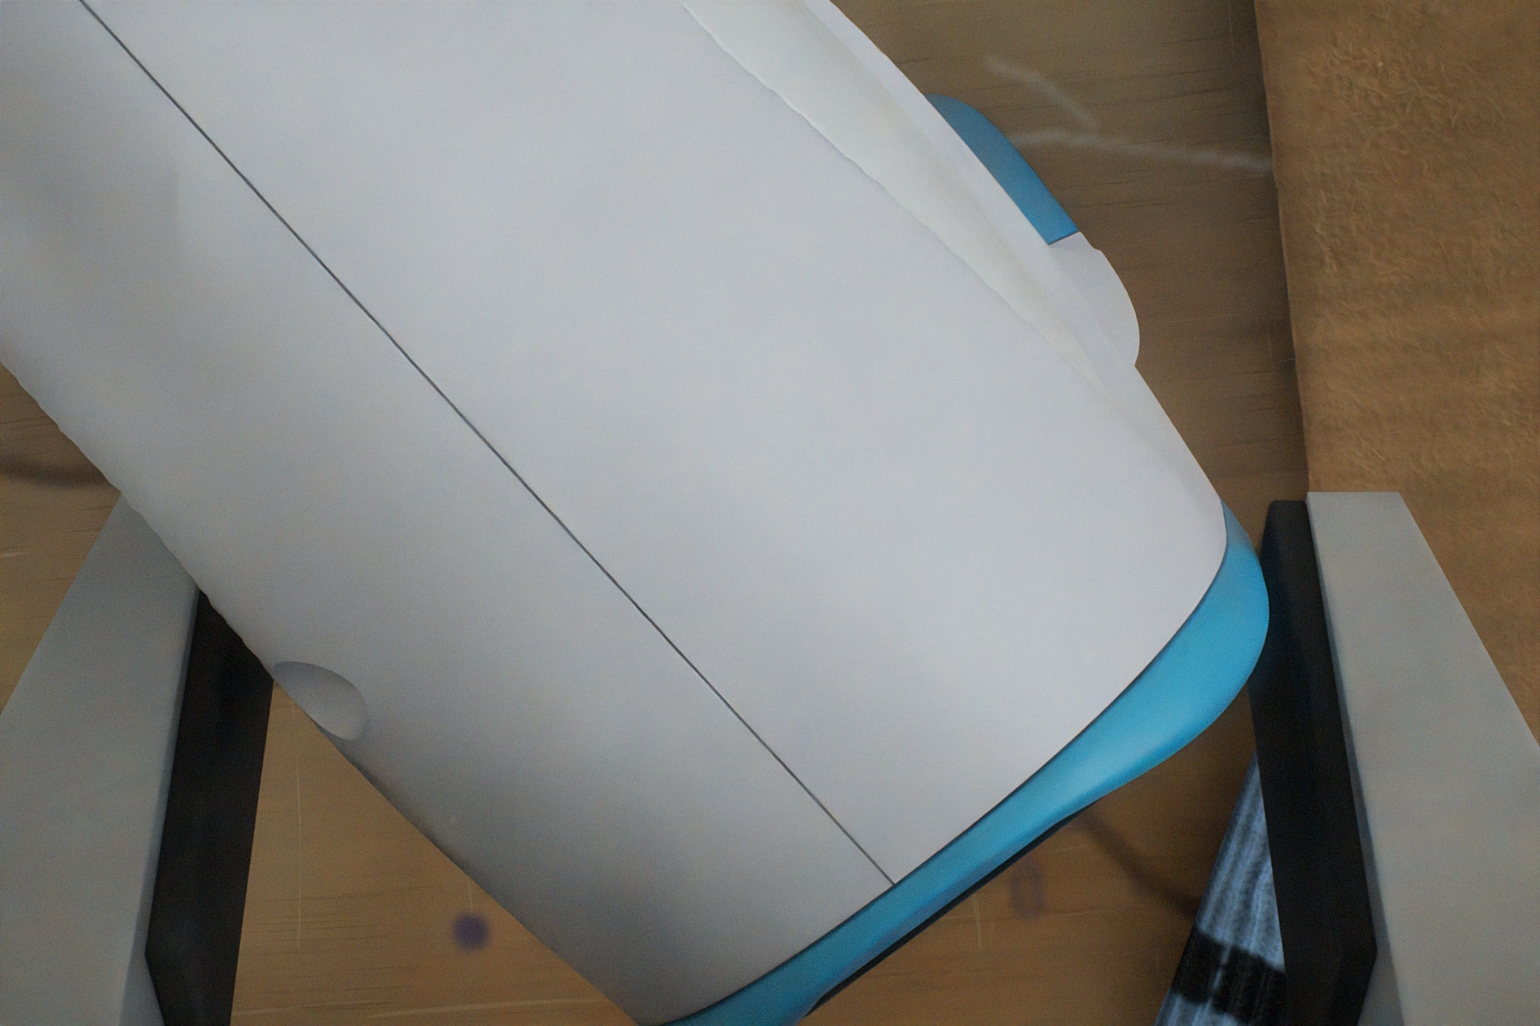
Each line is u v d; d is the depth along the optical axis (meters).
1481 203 0.261
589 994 0.287
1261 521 0.271
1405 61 0.261
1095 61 0.270
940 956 0.280
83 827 0.141
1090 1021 0.278
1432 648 0.150
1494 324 0.261
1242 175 0.269
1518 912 0.138
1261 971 0.269
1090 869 0.277
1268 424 0.270
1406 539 0.155
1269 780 0.158
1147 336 0.272
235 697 0.153
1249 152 0.269
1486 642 0.264
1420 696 0.147
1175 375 0.272
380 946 0.290
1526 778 0.143
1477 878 0.139
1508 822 0.142
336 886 0.290
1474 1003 0.134
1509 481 0.262
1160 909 0.276
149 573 0.153
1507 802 0.142
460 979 0.289
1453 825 0.141
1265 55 0.263
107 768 0.144
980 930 0.279
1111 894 0.277
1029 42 0.271
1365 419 0.264
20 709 0.146
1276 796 0.156
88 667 0.148
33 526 0.293
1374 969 0.140
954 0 0.272
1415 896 0.138
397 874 0.289
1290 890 0.151
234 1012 0.294
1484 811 0.142
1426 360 0.263
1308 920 0.146
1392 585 0.153
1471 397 0.262
